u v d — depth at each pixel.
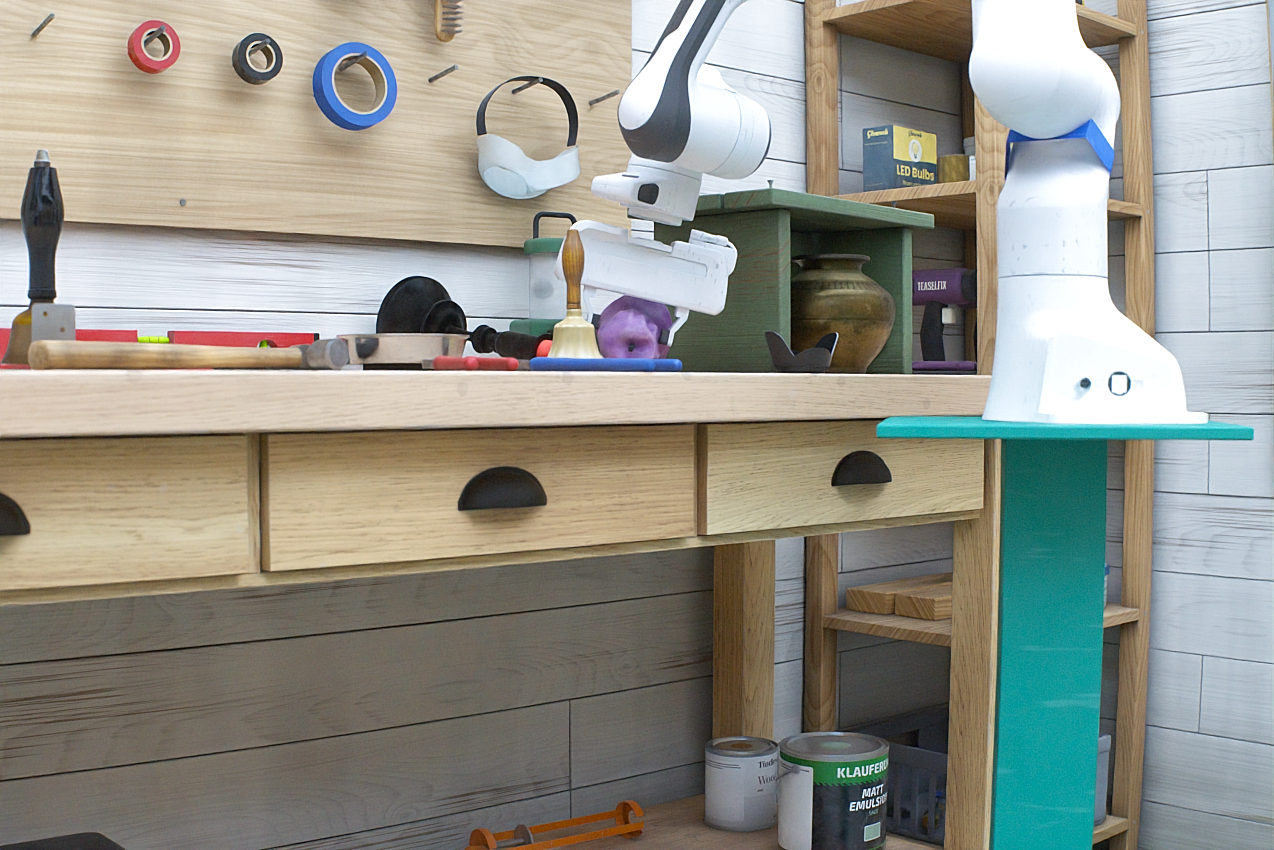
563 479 1.476
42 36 1.643
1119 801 2.531
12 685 1.657
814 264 1.871
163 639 1.785
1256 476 2.395
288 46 1.858
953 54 2.701
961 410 1.800
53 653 1.691
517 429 1.439
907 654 2.716
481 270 2.089
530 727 2.158
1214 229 2.447
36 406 1.075
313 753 1.925
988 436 1.298
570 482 1.482
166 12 1.745
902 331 1.989
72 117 1.673
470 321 2.079
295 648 1.907
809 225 1.991
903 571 2.701
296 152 1.871
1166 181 2.518
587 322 1.652
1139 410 1.379
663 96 1.553
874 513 1.782
